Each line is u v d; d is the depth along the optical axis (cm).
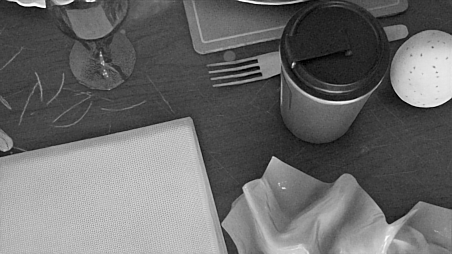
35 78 90.4
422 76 83.4
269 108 90.2
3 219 85.3
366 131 89.8
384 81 91.5
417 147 89.4
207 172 87.9
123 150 87.7
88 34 92.1
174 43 92.1
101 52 91.5
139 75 90.8
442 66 82.3
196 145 88.5
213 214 86.0
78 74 90.7
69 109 89.5
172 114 89.7
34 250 84.5
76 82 90.4
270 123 89.7
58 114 89.3
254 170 88.1
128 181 86.8
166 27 92.6
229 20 92.4
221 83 90.9
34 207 85.7
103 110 89.6
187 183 86.5
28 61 90.9
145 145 87.9
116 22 92.6
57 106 89.5
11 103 89.5
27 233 84.9
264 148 88.9
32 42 91.6
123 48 91.7
